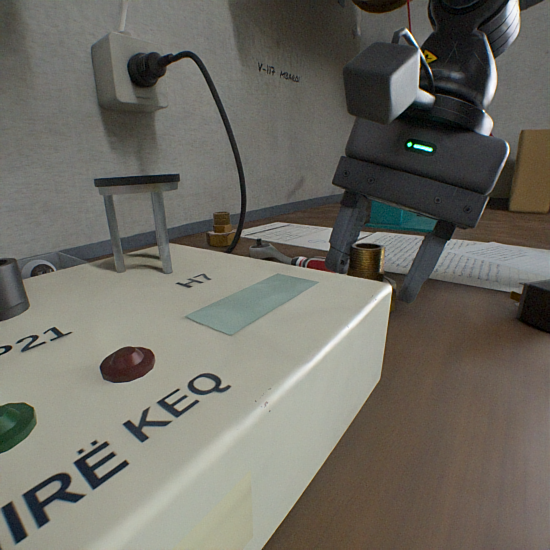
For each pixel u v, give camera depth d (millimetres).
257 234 532
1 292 113
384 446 119
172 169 514
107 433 63
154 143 479
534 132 638
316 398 92
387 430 127
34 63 336
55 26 343
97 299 134
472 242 425
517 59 722
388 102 121
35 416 66
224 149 595
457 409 135
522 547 79
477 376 155
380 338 138
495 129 802
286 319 109
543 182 653
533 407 131
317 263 296
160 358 89
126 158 449
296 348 91
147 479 52
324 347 92
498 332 195
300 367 83
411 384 153
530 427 120
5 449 57
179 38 473
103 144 419
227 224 462
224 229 458
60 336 102
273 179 731
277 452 79
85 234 425
